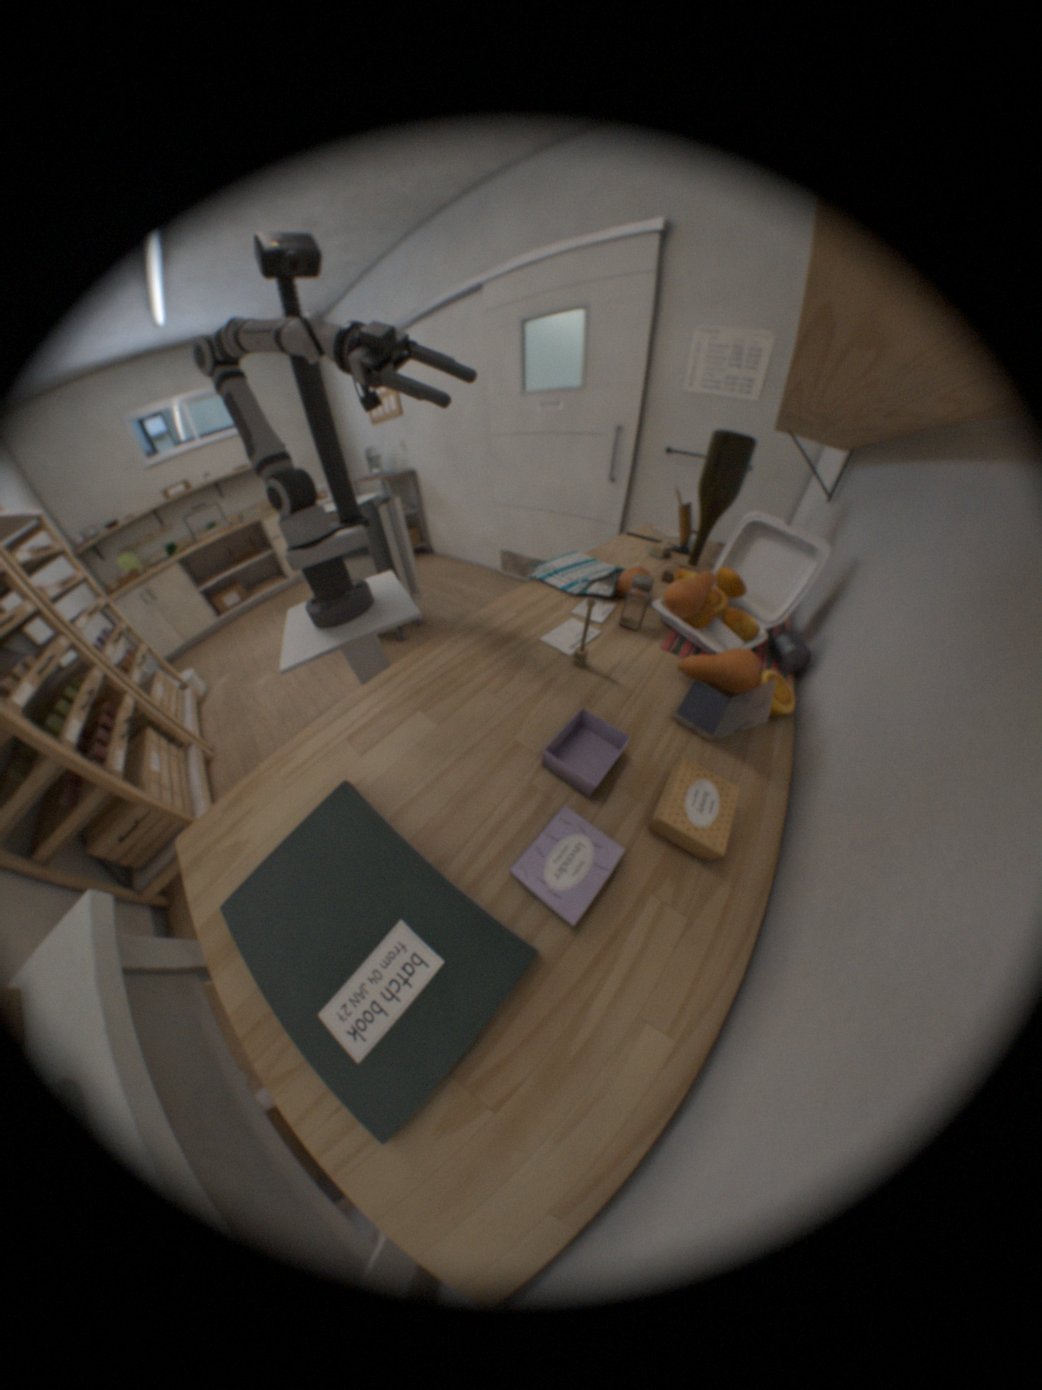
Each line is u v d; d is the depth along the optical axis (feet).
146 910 1.944
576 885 0.673
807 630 1.383
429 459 6.533
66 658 2.380
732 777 0.917
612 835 0.821
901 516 0.601
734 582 1.371
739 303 1.404
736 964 0.539
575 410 3.713
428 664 1.367
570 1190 0.221
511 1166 0.270
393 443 6.797
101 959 0.284
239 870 0.718
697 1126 0.272
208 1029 0.465
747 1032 0.394
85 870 1.432
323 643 1.736
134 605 4.627
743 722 0.896
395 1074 0.385
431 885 0.692
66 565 2.775
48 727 1.094
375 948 0.579
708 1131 0.245
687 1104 0.341
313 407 1.042
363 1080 0.366
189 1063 0.317
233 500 6.453
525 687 1.243
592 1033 0.482
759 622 1.414
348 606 1.817
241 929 0.560
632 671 1.298
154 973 0.453
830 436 1.072
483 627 1.561
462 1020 0.480
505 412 4.399
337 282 2.881
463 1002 0.507
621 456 3.883
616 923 0.657
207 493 5.674
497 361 3.640
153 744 2.620
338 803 0.844
